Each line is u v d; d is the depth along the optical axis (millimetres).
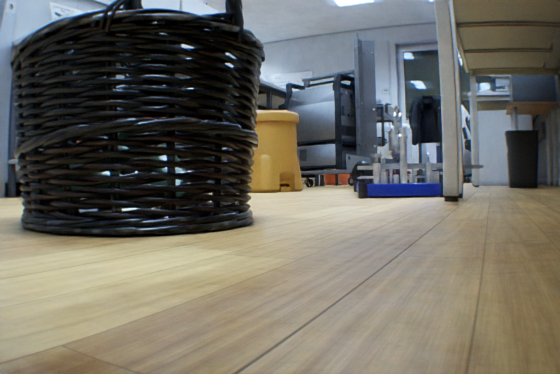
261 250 390
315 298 225
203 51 531
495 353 137
